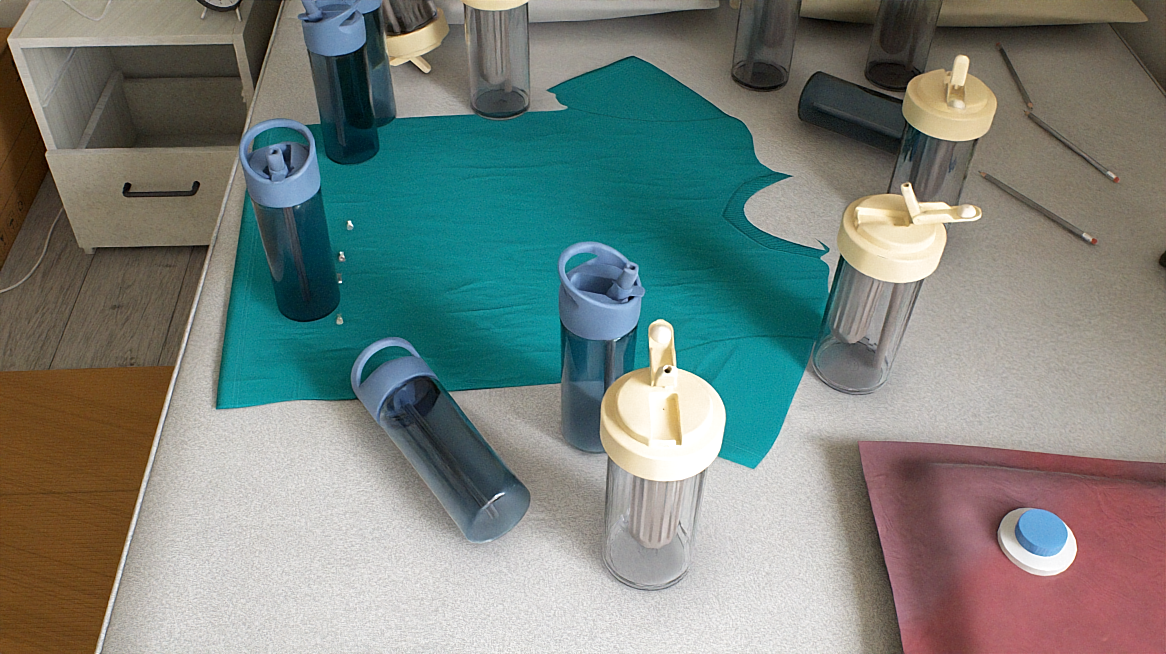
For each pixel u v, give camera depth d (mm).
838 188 1469
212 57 2323
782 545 1066
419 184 1451
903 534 1034
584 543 1062
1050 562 967
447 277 1323
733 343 1255
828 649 988
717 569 1046
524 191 1446
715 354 1241
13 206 2209
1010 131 1581
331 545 1058
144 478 1122
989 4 1702
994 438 1172
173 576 1032
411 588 1025
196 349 1247
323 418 1172
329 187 1446
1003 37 1773
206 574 1034
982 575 969
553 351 1241
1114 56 1752
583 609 1012
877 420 1180
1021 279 1350
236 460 1131
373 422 1168
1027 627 936
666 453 883
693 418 896
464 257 1350
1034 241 1403
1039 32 1791
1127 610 943
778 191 1461
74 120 2101
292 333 1254
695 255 1362
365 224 1392
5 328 2038
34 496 1762
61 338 2023
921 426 1178
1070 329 1292
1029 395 1215
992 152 1541
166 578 1031
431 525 1075
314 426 1164
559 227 1395
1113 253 1393
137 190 2068
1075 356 1261
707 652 985
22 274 2144
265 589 1023
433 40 1583
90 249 2183
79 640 1583
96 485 1781
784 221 1416
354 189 1443
